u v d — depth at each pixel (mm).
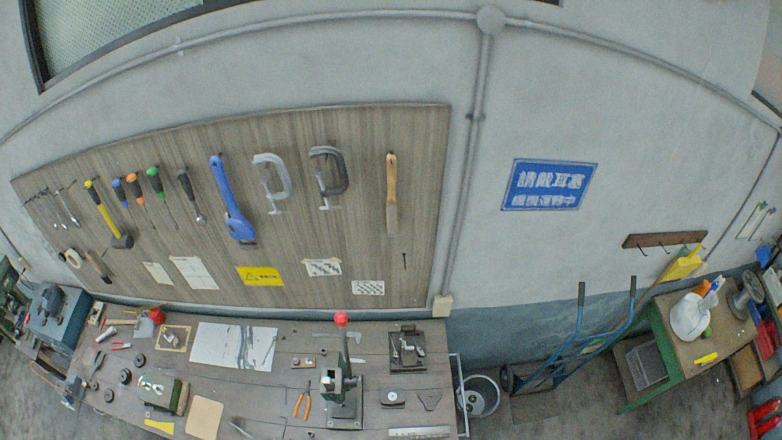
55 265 1170
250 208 890
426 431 1056
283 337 1332
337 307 1296
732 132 668
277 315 1415
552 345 1850
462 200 909
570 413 1747
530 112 723
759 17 292
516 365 2065
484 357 1880
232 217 840
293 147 752
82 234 941
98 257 1055
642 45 542
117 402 995
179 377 1161
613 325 1745
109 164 721
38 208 804
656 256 1202
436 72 656
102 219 887
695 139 724
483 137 780
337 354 974
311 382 1210
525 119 738
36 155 651
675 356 1227
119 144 679
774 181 802
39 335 1080
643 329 1922
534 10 532
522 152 812
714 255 1260
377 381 1221
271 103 693
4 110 453
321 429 1067
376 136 741
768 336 1254
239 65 612
